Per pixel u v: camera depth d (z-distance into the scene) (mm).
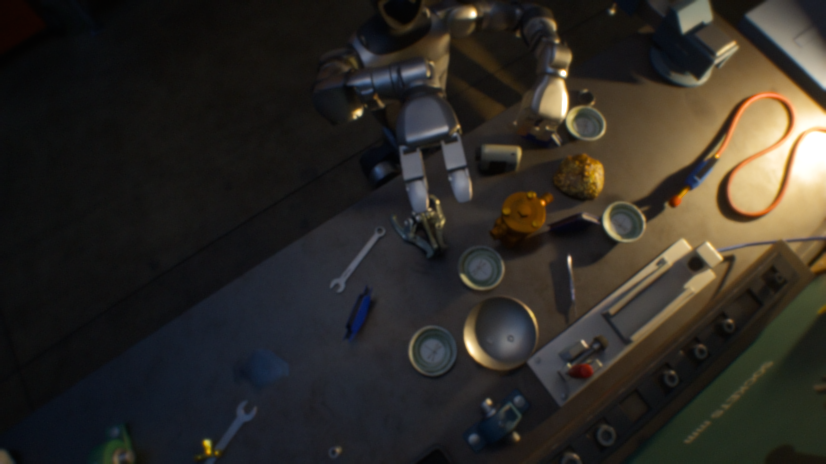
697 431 586
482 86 2176
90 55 2266
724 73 1117
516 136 1047
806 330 614
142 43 2286
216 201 1966
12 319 1774
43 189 1989
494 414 768
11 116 2138
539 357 864
